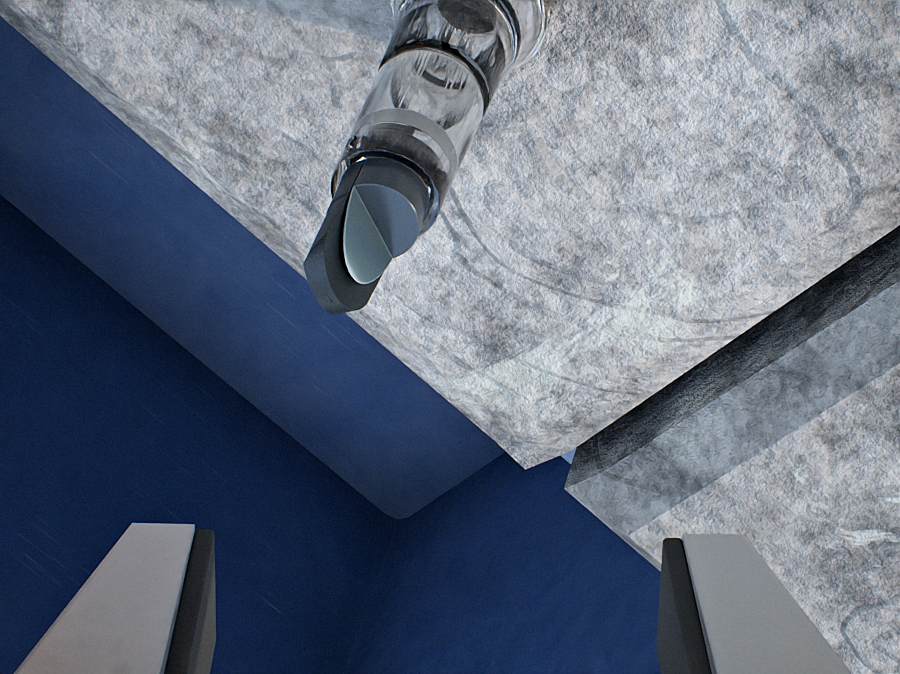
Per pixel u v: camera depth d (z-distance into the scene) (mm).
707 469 541
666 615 241
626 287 514
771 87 477
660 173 494
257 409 1150
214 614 244
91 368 1088
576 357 528
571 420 543
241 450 1130
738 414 535
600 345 525
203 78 501
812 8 464
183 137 511
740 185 493
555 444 552
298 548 1125
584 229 507
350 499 1166
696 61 476
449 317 528
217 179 518
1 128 1075
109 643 216
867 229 498
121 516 1059
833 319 520
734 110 482
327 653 1106
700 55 475
